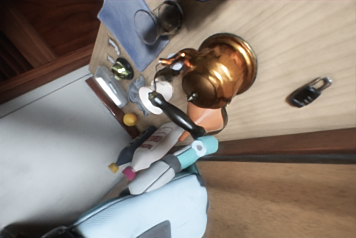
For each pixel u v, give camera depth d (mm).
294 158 327
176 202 126
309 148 303
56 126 750
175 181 137
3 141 649
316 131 327
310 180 257
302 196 245
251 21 284
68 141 764
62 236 93
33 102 720
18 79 699
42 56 834
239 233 256
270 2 254
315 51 256
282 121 358
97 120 848
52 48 873
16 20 802
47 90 756
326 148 283
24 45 802
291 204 245
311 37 249
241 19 291
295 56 275
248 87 352
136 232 105
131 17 438
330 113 293
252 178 329
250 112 394
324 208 217
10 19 791
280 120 359
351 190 215
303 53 266
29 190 664
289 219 231
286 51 279
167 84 508
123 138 903
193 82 293
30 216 653
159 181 133
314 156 304
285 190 268
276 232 227
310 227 209
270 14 263
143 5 391
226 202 319
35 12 860
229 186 349
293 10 244
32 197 665
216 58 281
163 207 120
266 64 310
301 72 283
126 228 103
